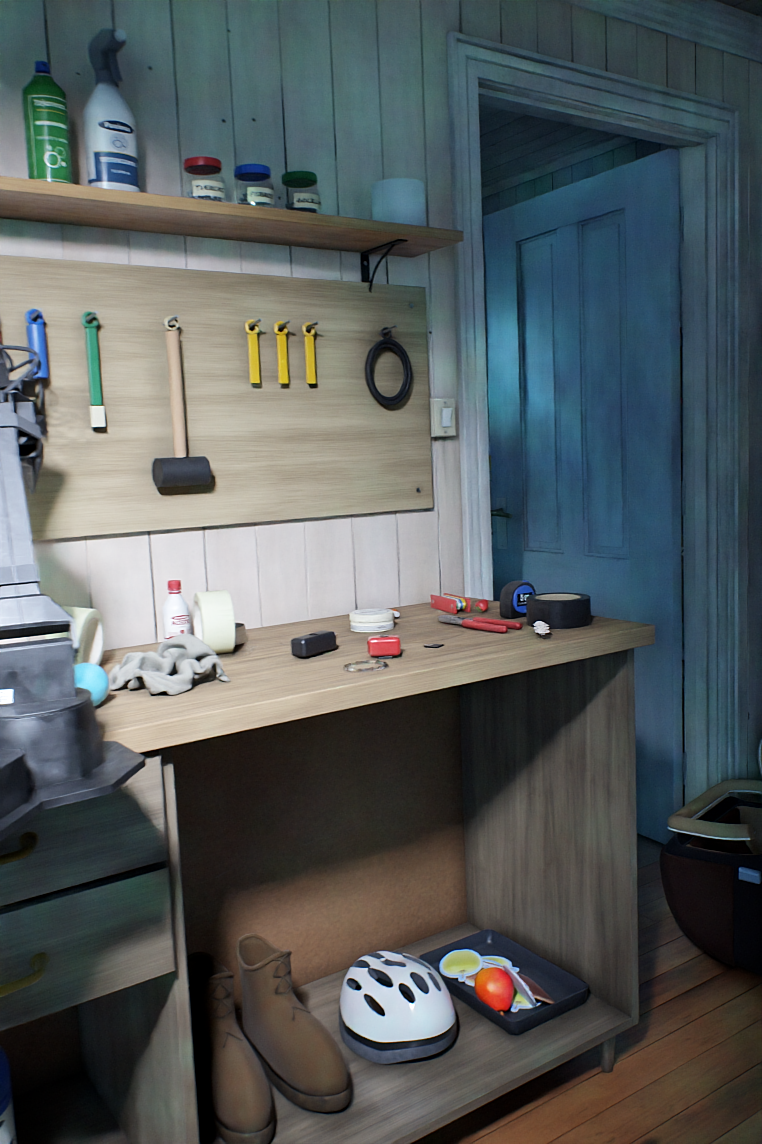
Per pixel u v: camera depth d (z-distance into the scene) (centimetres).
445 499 212.8
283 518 188.6
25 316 159.1
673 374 267.8
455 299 209.8
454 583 215.9
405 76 199.0
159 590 177.4
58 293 161.7
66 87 161.9
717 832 216.9
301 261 188.7
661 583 277.4
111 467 168.9
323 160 189.8
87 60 163.4
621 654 175.3
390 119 197.7
